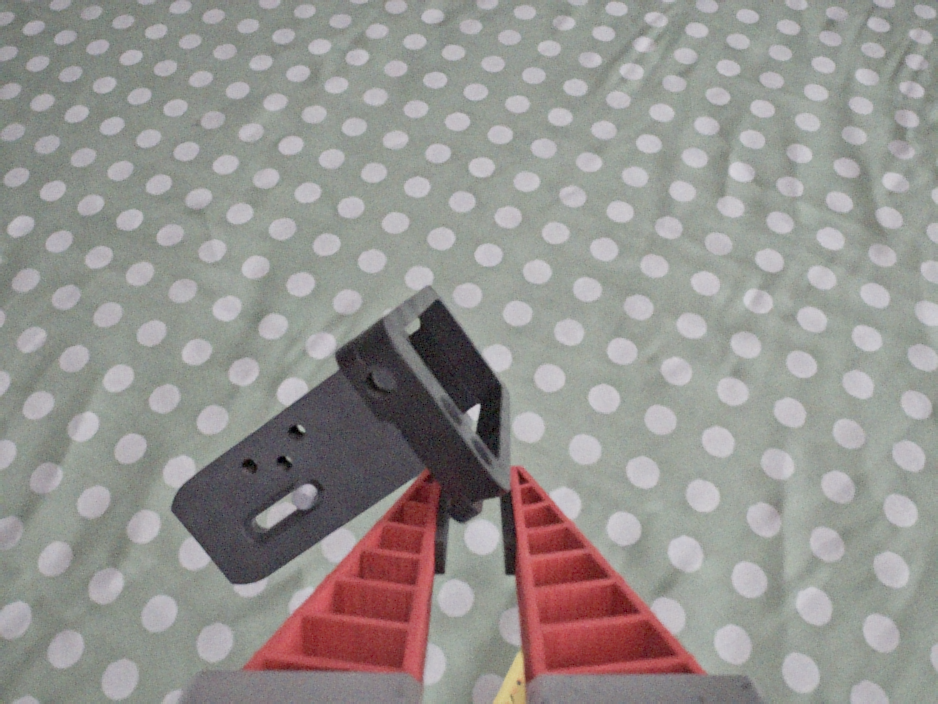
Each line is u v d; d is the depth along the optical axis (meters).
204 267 0.568
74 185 0.612
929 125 0.636
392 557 0.110
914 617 0.436
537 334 0.536
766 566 0.452
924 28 0.700
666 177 0.608
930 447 0.489
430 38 0.697
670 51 0.685
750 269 0.562
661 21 0.706
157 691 0.421
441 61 0.681
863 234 0.577
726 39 0.693
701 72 0.670
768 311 0.543
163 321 0.545
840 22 0.704
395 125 0.641
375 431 0.195
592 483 0.480
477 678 0.423
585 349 0.529
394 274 0.563
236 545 0.204
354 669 0.082
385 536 0.121
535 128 0.637
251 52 0.691
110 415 0.508
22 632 0.437
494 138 0.632
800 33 0.696
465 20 0.709
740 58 0.679
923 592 0.443
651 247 0.573
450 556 0.458
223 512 0.202
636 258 0.568
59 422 0.505
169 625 0.439
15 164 0.625
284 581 0.451
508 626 0.437
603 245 0.574
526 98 0.655
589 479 0.481
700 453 0.489
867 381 0.514
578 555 0.111
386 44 0.693
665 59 0.679
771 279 0.557
